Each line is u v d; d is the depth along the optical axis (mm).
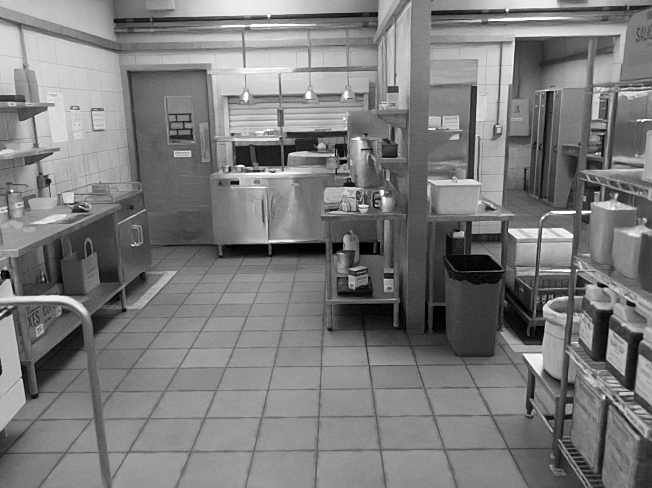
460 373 3415
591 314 2173
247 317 4417
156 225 6795
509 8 6125
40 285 3761
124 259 4792
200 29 6163
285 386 3300
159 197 6718
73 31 5097
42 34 4649
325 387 3278
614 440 2034
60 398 3217
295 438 2776
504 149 6471
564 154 8599
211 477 2493
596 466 2194
